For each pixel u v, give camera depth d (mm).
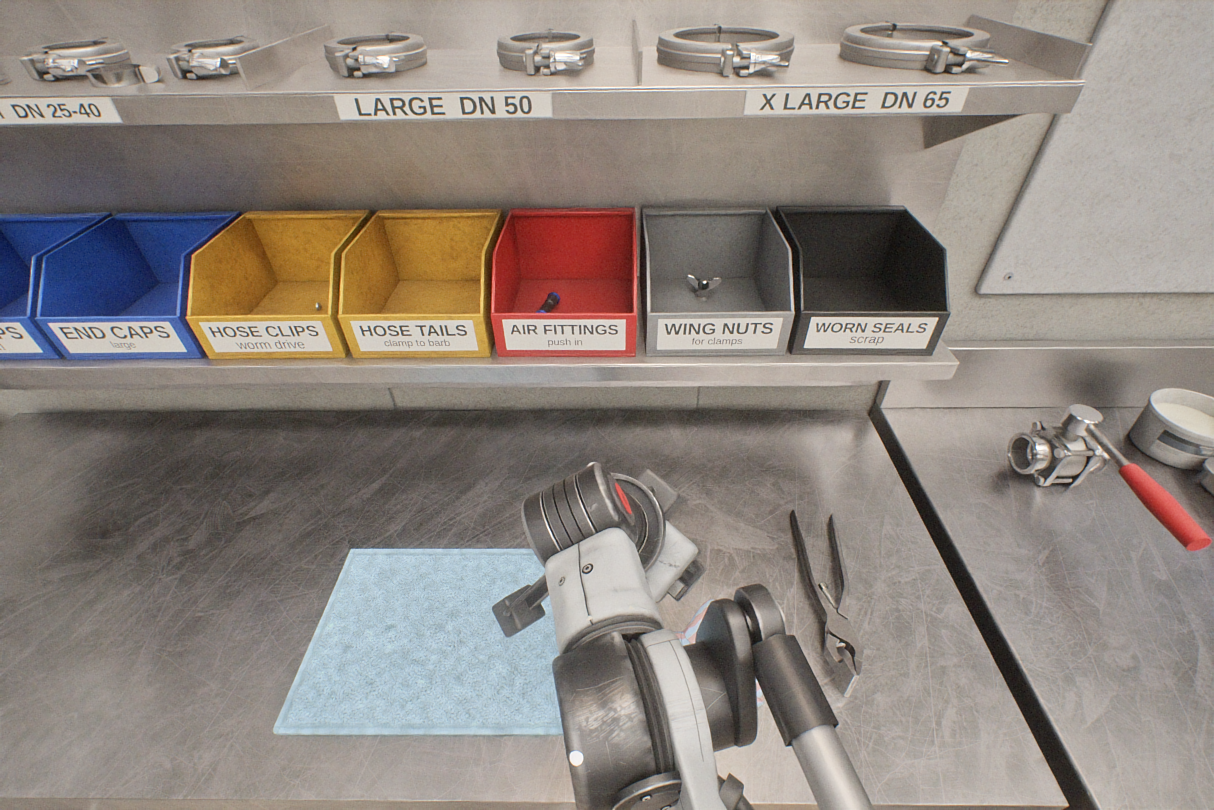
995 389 758
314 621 552
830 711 181
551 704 487
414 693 495
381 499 669
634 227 548
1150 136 559
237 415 789
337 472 704
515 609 364
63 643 539
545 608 555
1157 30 501
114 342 524
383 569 591
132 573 597
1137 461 699
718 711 209
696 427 757
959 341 727
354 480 693
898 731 471
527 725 474
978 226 633
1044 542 611
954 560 609
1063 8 501
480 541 622
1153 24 498
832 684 500
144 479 699
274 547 619
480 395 802
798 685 183
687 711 200
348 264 519
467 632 537
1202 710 480
